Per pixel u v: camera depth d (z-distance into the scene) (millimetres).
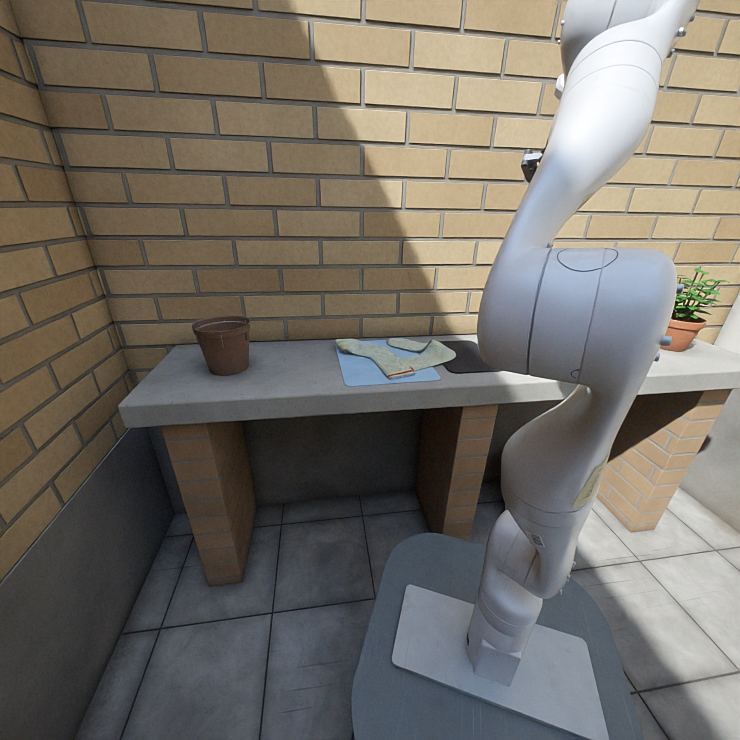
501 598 516
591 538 1204
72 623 746
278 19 726
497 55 807
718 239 1103
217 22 715
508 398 830
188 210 854
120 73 728
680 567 1112
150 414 712
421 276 1013
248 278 946
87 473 816
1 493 601
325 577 1062
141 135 780
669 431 1072
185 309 958
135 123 767
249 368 859
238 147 813
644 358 193
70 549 751
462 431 906
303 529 1218
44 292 714
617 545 1181
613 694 584
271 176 851
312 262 951
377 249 962
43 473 690
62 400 749
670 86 889
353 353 930
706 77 891
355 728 541
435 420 1090
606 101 248
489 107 851
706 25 842
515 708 558
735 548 1178
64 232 778
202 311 967
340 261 962
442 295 1048
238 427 1080
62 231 772
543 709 558
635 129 252
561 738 534
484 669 583
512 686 584
